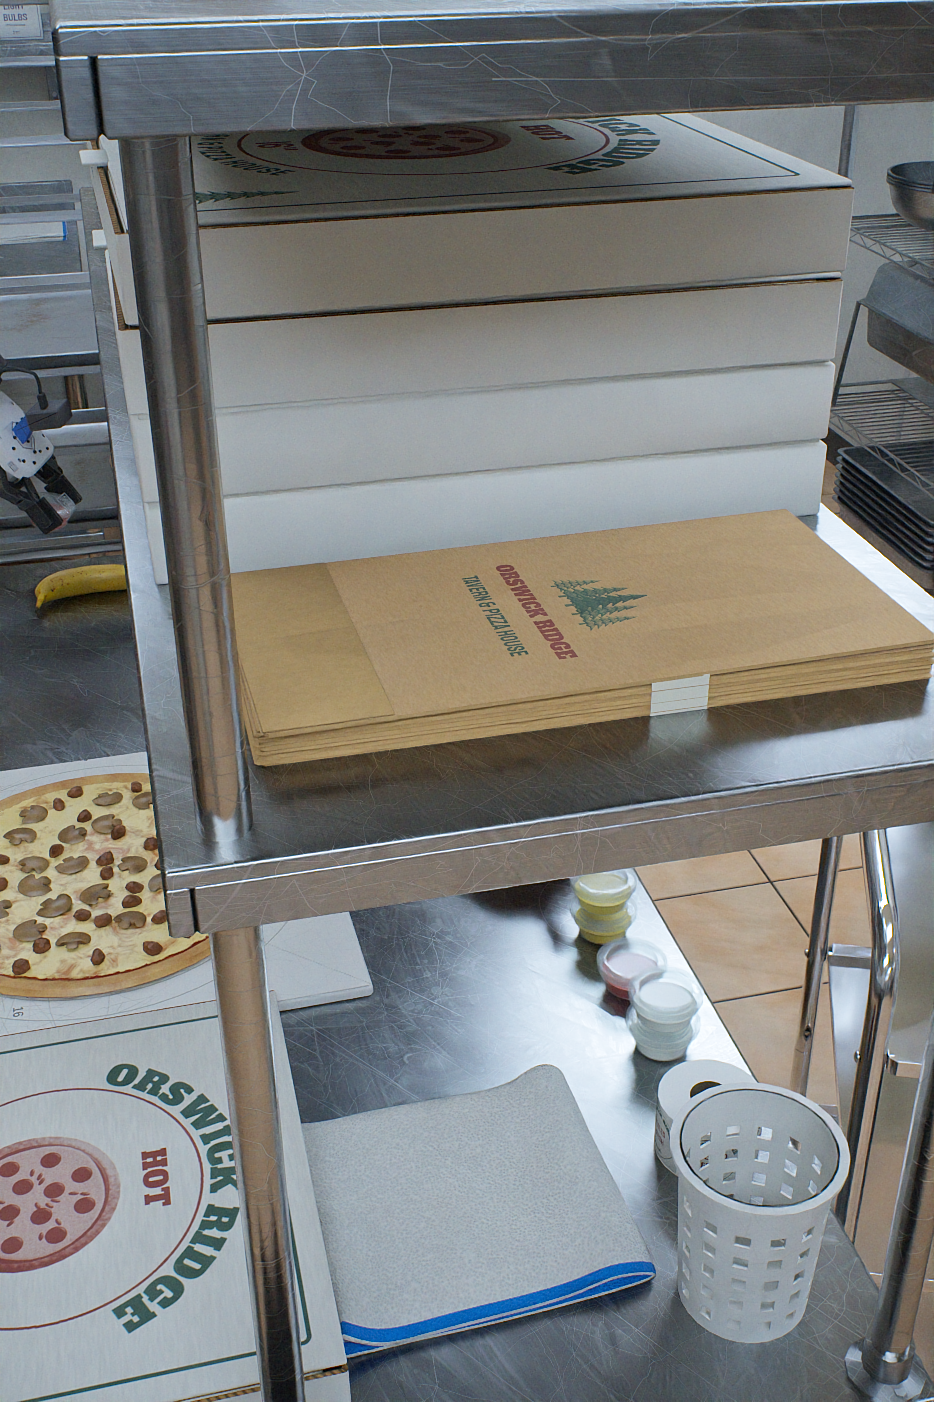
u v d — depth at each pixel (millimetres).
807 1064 2049
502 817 678
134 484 1030
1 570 2105
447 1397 987
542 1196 1114
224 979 703
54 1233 1037
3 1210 1056
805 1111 1023
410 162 938
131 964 1336
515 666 757
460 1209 1108
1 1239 1034
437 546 922
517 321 865
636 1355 1013
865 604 815
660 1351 1016
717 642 778
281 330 836
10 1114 1135
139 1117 1130
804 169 911
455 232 833
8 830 1516
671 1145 993
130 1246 1027
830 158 4602
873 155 4484
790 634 785
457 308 853
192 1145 1105
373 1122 1174
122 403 1177
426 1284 1050
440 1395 988
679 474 938
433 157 952
